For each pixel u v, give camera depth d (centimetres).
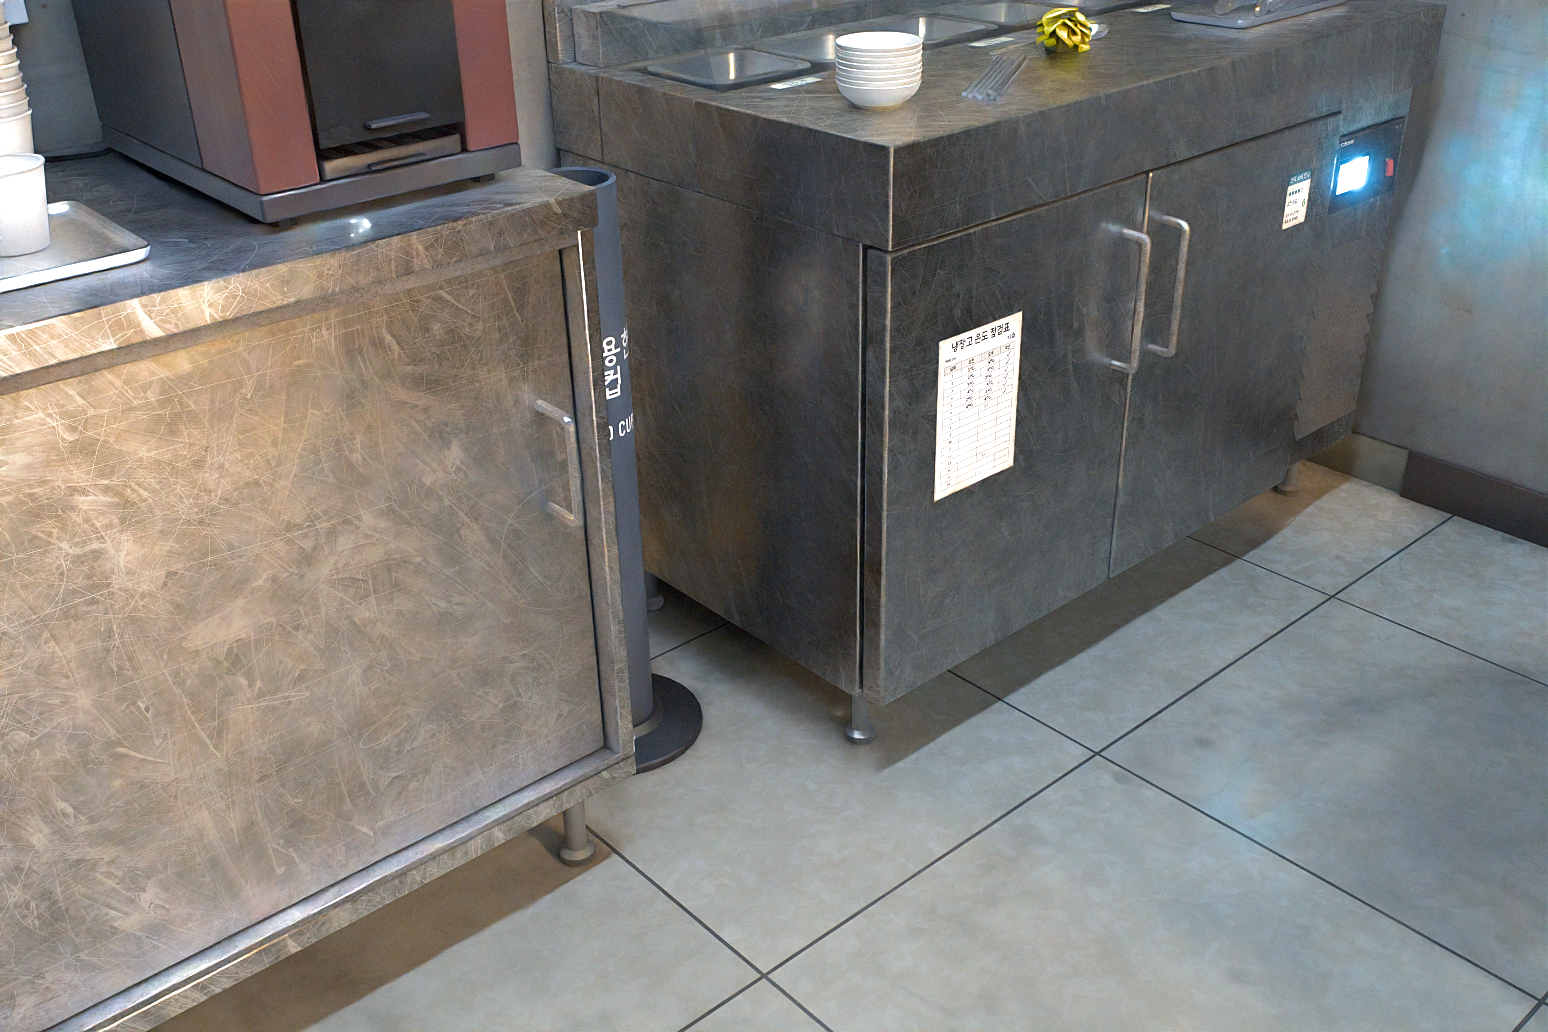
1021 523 196.7
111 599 130.0
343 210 138.6
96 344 117.2
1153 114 184.4
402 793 159.4
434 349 143.1
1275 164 208.3
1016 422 188.1
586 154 199.1
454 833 164.8
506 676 163.6
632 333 204.8
